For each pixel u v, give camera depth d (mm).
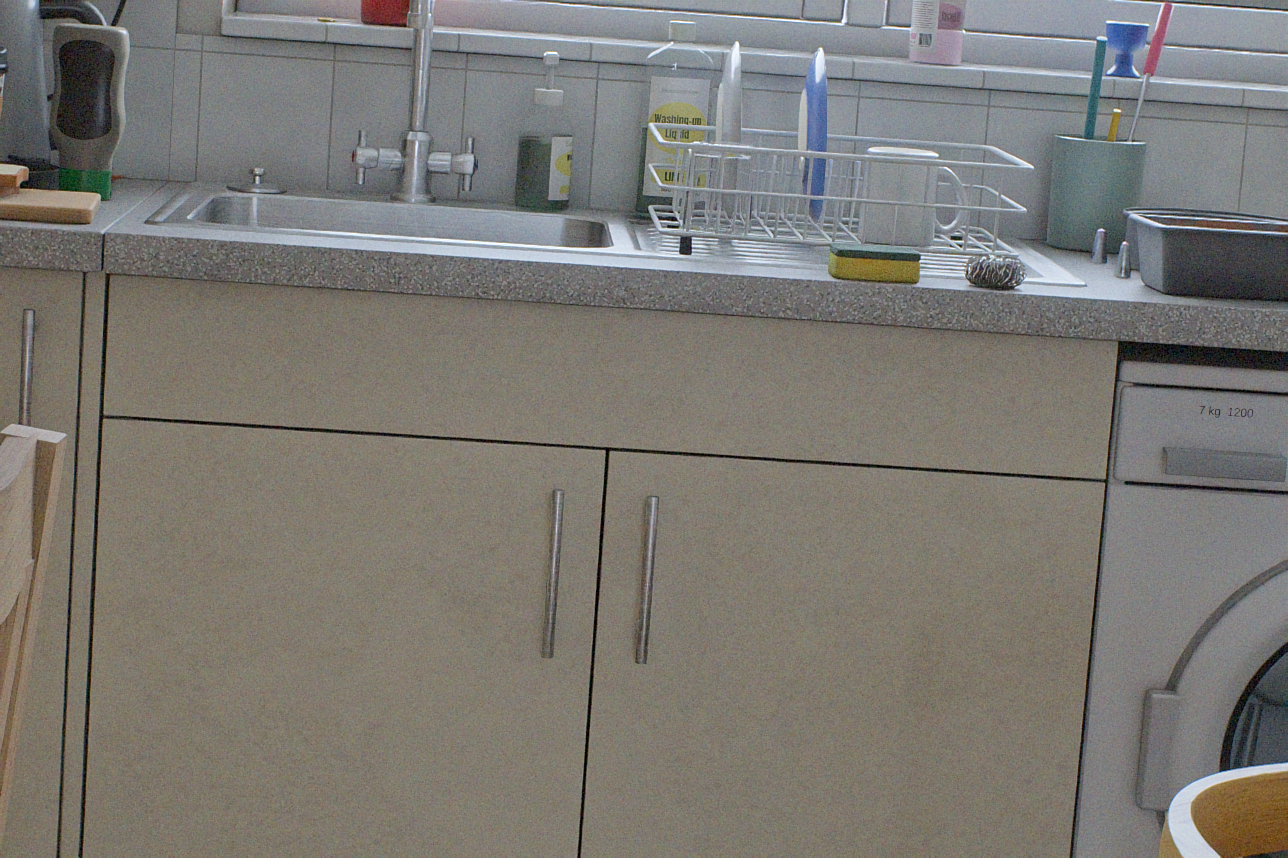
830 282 3174
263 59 3708
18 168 3277
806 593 3261
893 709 3283
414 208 3628
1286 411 3254
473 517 3236
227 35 3693
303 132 3723
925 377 3231
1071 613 3274
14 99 3457
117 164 3721
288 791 3273
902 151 3356
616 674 3267
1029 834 3308
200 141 3720
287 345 3203
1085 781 3310
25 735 3254
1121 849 3323
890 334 3223
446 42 3700
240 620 3244
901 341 3224
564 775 3281
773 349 3221
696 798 3290
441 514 3235
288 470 3222
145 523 3225
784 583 3258
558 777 3281
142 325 3194
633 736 3277
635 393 3223
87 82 3411
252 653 3250
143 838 3275
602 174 3743
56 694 3249
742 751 3284
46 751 3258
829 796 3294
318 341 3203
